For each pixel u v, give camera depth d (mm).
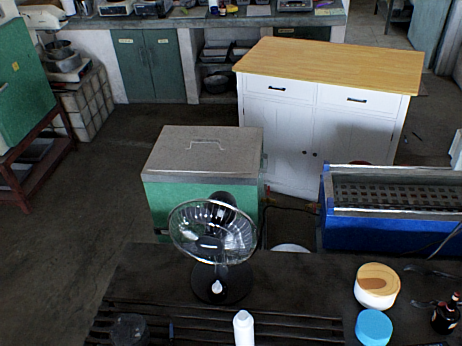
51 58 3209
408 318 1135
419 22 4480
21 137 2580
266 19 3219
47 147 3106
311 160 2497
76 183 2995
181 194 1561
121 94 3905
